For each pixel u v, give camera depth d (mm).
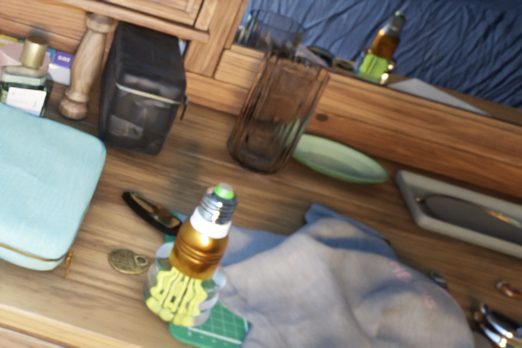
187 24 758
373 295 636
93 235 667
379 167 902
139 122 789
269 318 599
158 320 588
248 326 602
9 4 962
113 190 743
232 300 619
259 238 716
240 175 835
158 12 752
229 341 580
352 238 734
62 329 561
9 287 580
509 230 874
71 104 849
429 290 650
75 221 624
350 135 962
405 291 633
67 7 950
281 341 582
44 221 616
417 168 969
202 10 742
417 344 626
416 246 788
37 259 590
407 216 844
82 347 600
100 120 828
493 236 851
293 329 596
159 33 905
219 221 550
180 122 920
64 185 669
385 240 774
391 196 879
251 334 584
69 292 592
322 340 590
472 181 962
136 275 631
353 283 659
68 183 673
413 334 630
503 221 891
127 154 815
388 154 965
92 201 716
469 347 622
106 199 725
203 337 577
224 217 550
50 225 610
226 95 967
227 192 546
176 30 750
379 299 628
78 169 696
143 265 643
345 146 929
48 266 596
